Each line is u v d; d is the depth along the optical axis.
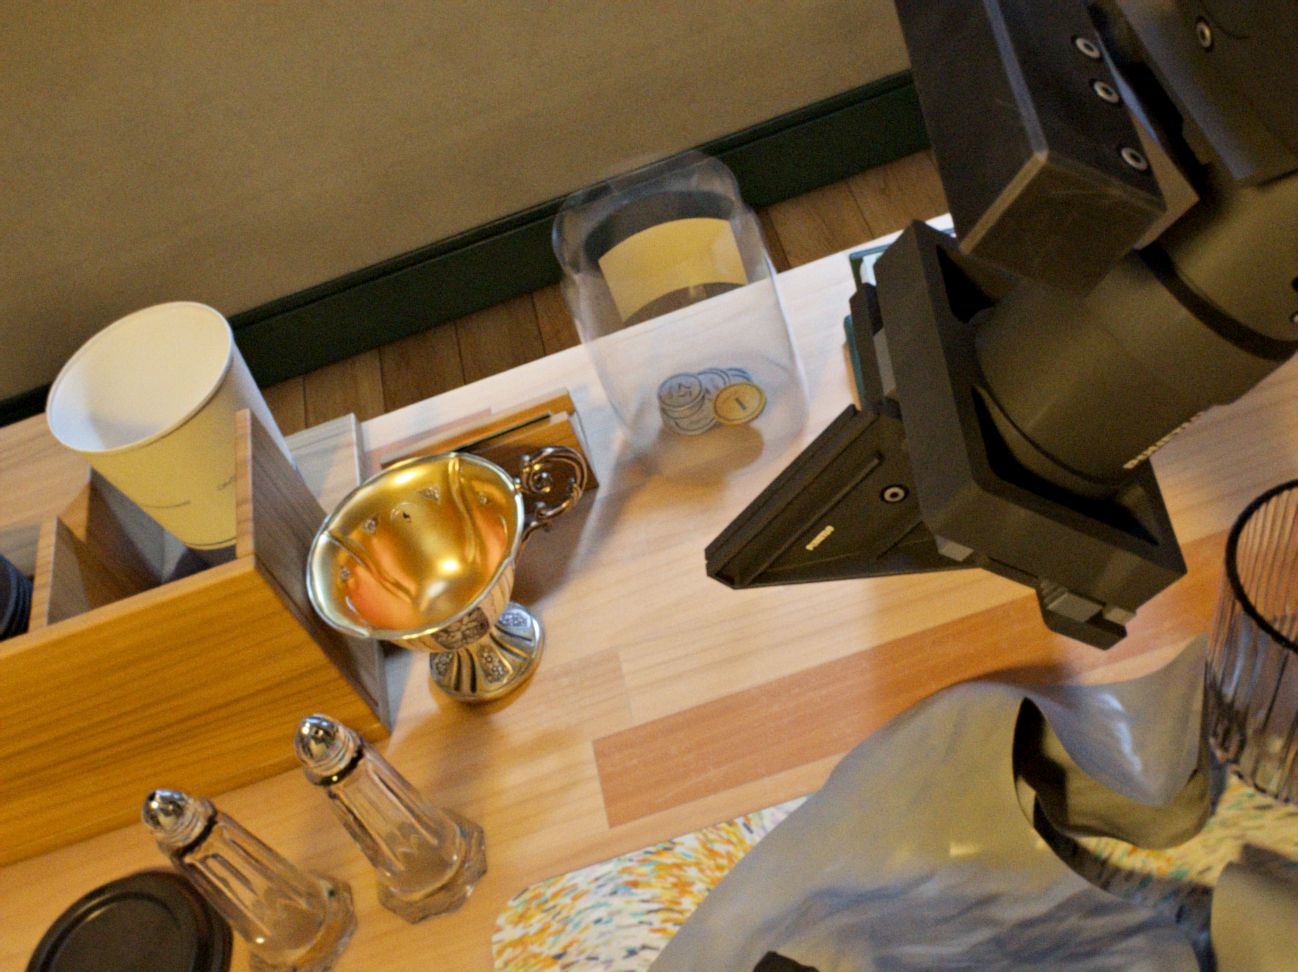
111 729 0.611
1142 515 0.387
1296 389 0.633
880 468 0.408
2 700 0.584
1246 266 0.329
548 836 0.601
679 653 0.638
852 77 2.113
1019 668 0.588
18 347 2.173
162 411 0.723
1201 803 0.516
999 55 0.281
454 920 0.589
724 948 0.542
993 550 0.363
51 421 0.662
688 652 0.637
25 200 2.001
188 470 0.657
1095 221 0.270
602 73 2.030
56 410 0.669
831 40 2.062
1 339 2.157
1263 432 0.625
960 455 0.353
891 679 0.601
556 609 0.672
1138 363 0.350
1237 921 0.471
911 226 0.407
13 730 0.599
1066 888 0.499
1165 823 0.526
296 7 1.877
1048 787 0.545
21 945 0.640
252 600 0.570
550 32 1.970
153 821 0.518
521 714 0.642
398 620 0.637
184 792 0.525
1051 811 0.532
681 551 0.673
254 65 1.923
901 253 0.407
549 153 2.107
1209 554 0.596
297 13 1.883
